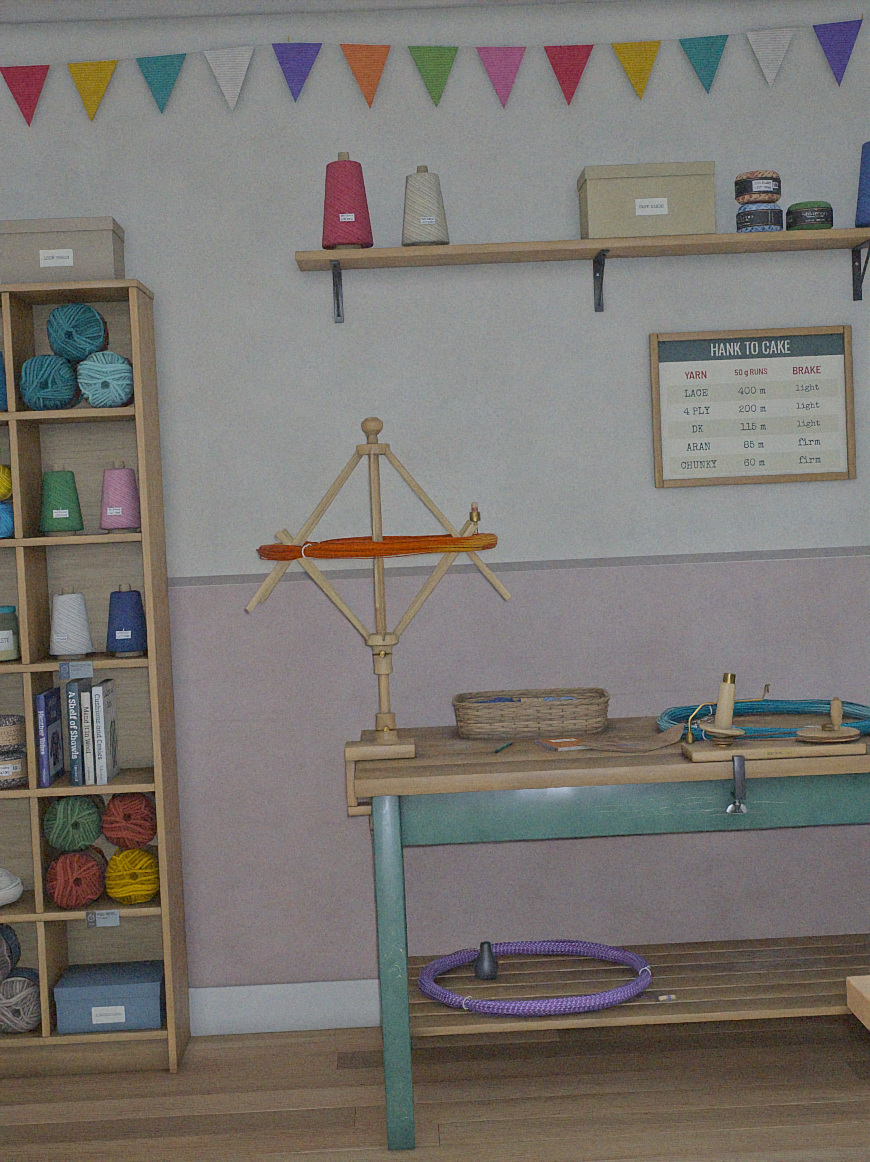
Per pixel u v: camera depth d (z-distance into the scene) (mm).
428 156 4255
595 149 4265
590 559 4309
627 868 4346
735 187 4167
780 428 4301
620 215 4080
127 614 4087
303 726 4309
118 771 4216
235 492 4278
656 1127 3574
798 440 4304
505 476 4295
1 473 3998
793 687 4337
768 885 4358
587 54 4238
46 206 4236
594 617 4316
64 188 4235
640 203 4080
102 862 4119
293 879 4325
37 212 4236
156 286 4251
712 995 3700
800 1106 3658
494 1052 4100
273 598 4293
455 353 4278
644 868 4347
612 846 4343
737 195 4158
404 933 3493
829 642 4335
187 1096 3890
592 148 4265
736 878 4355
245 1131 3656
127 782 4057
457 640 4309
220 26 4228
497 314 4276
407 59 4243
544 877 4341
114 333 4237
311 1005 4331
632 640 4321
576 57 4237
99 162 4234
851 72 4273
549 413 4291
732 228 4283
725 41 4245
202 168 4242
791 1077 3839
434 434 4285
